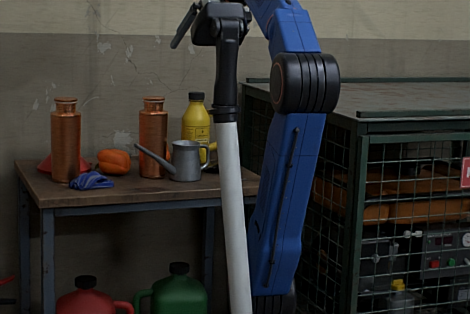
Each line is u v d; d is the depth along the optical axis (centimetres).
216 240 279.5
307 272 295.8
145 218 268.3
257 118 276.1
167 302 241.8
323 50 280.2
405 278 260.4
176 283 246.0
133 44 255.1
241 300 153.5
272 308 189.9
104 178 217.6
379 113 202.2
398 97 243.5
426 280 265.0
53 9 243.9
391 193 244.3
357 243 206.0
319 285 259.8
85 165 233.5
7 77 242.9
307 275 296.1
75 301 230.6
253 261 183.4
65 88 250.0
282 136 163.3
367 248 237.4
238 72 270.2
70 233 259.8
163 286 246.3
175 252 274.7
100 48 251.5
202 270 275.1
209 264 273.7
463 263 249.1
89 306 230.0
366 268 238.7
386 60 290.4
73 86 250.8
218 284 283.2
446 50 299.0
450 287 255.1
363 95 244.8
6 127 245.7
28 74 245.0
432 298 263.0
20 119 246.8
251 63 271.3
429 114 207.8
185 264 249.1
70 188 214.4
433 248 243.7
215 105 151.3
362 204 204.2
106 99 255.4
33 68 245.2
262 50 271.8
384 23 287.0
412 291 315.4
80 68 250.5
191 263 277.8
